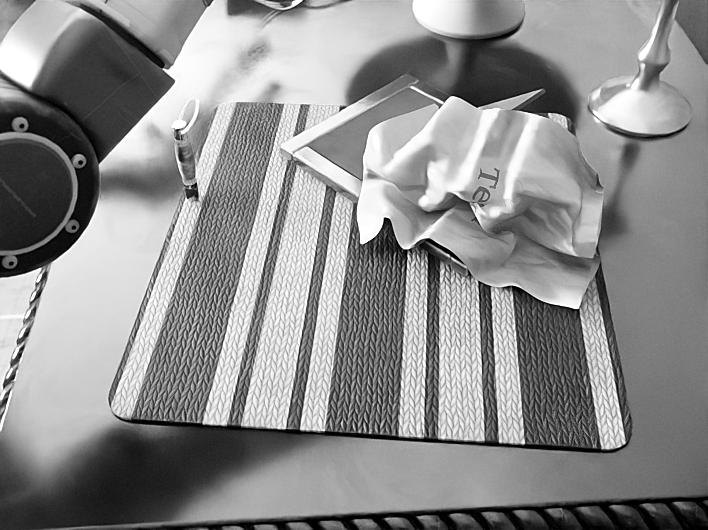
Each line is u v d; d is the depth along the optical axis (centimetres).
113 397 52.7
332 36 86.8
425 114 62.8
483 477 48.6
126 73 42.0
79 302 59.2
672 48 84.2
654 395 52.7
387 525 47.0
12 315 186.5
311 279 60.2
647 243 63.1
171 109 77.1
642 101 73.6
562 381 53.2
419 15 88.4
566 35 86.4
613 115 73.9
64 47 39.7
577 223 57.6
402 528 46.9
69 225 42.3
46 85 39.7
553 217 57.5
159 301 58.8
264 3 89.6
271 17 89.9
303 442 50.4
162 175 69.8
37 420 51.8
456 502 47.4
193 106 77.4
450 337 56.1
